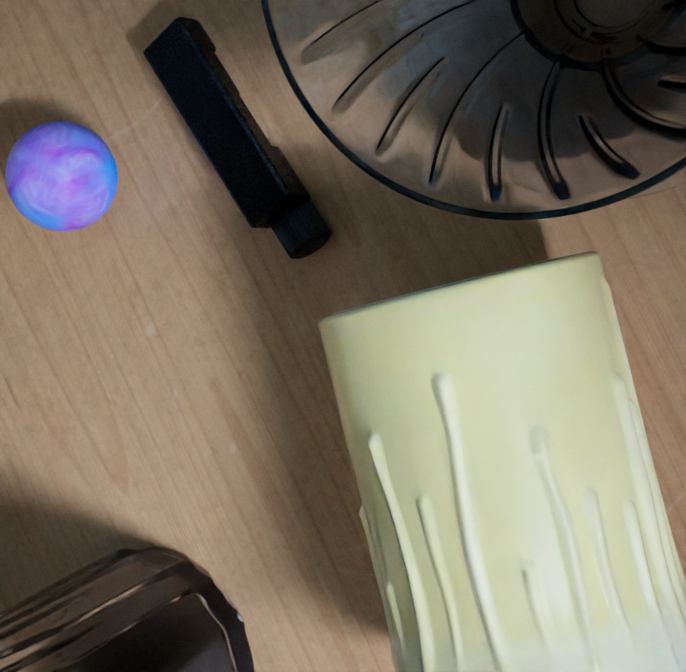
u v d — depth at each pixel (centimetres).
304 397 35.8
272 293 35.8
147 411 38.6
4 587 42.6
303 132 34.6
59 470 40.6
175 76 34.4
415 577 26.5
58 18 38.1
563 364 25.6
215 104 33.8
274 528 36.9
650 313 30.7
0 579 42.6
